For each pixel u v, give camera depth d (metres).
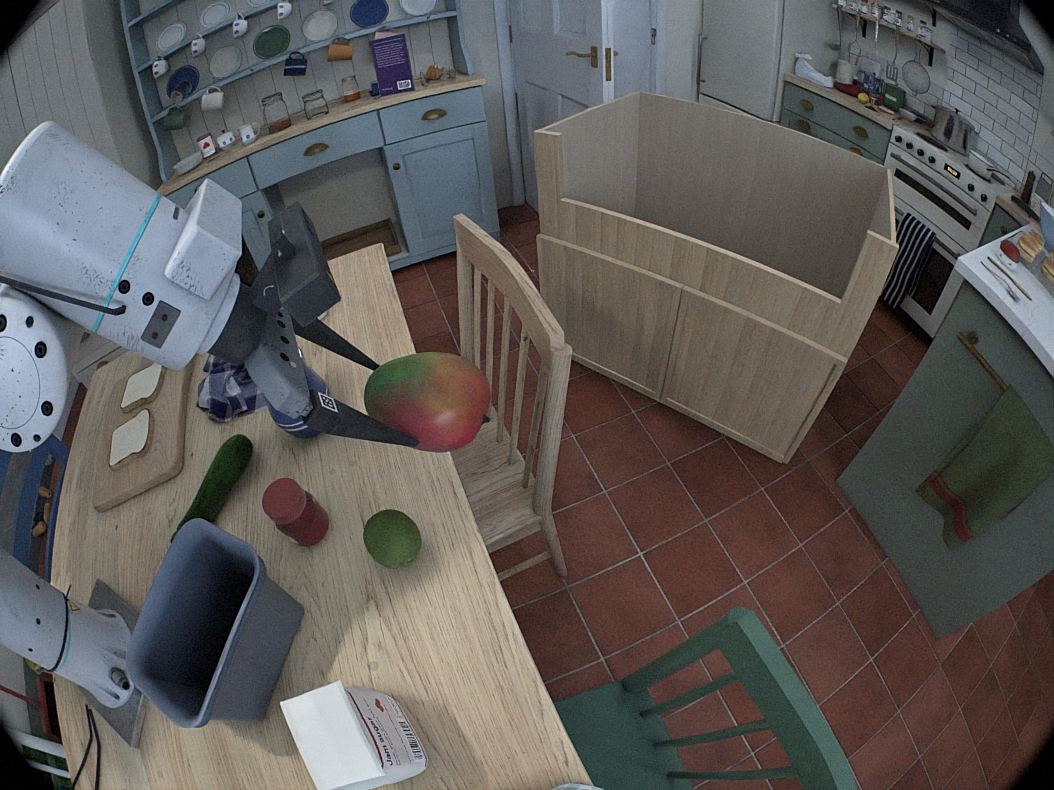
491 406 1.050
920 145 1.264
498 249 0.705
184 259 0.197
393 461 0.593
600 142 1.330
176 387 0.690
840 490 1.295
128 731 0.293
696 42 2.143
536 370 1.734
